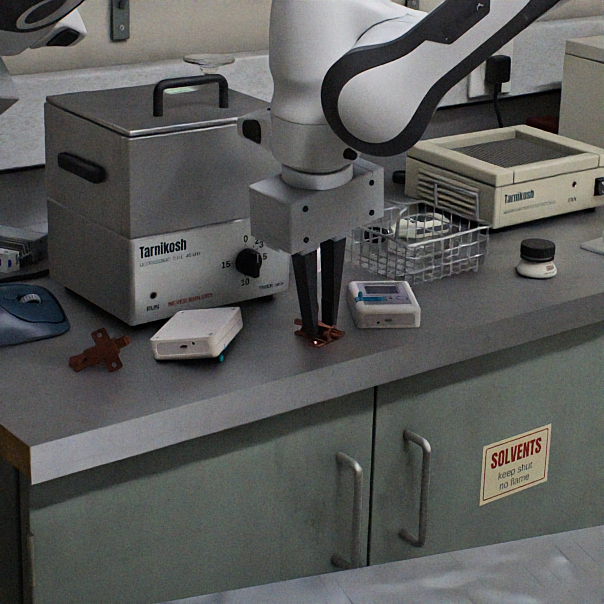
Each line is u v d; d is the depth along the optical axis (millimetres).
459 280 1786
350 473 1612
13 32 1131
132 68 1903
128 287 1554
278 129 1458
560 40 2388
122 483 1418
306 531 1591
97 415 1383
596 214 2072
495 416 1741
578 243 1945
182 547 1486
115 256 1564
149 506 1446
